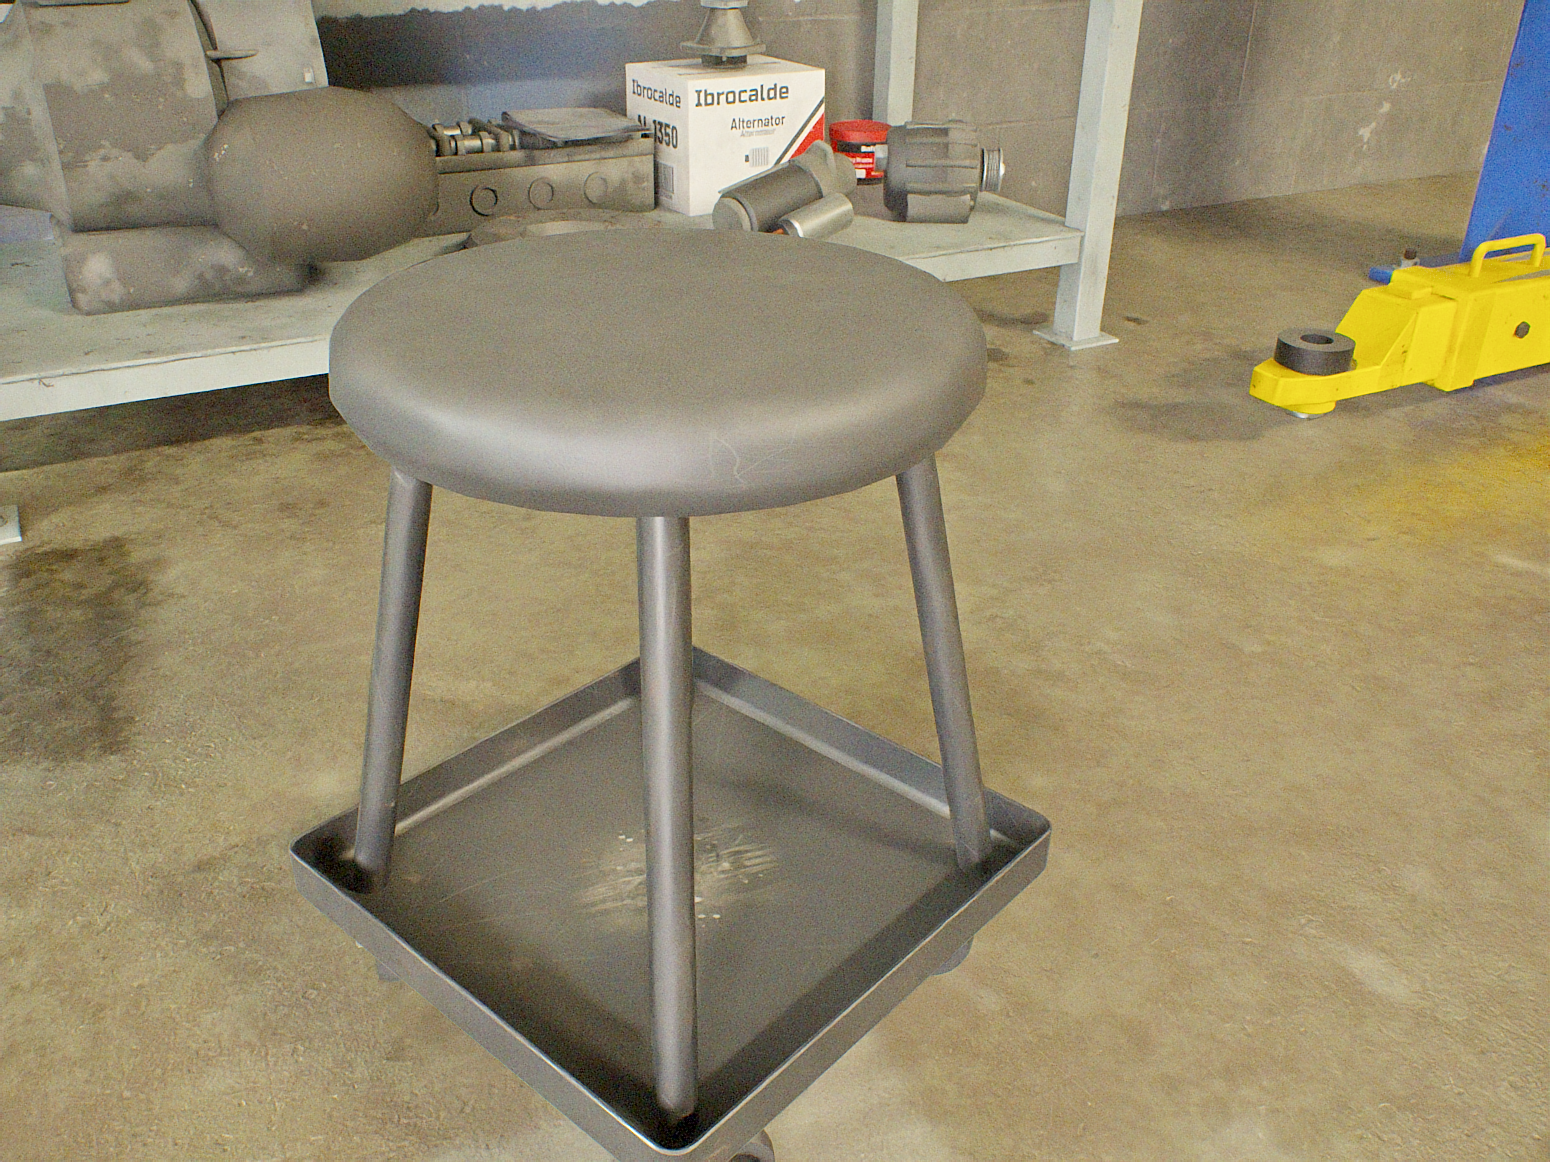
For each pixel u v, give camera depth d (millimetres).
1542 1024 845
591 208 1956
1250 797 1046
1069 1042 827
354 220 1466
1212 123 2750
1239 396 1827
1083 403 1796
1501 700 1172
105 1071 798
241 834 991
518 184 1889
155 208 1508
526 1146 756
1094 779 1064
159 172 1465
